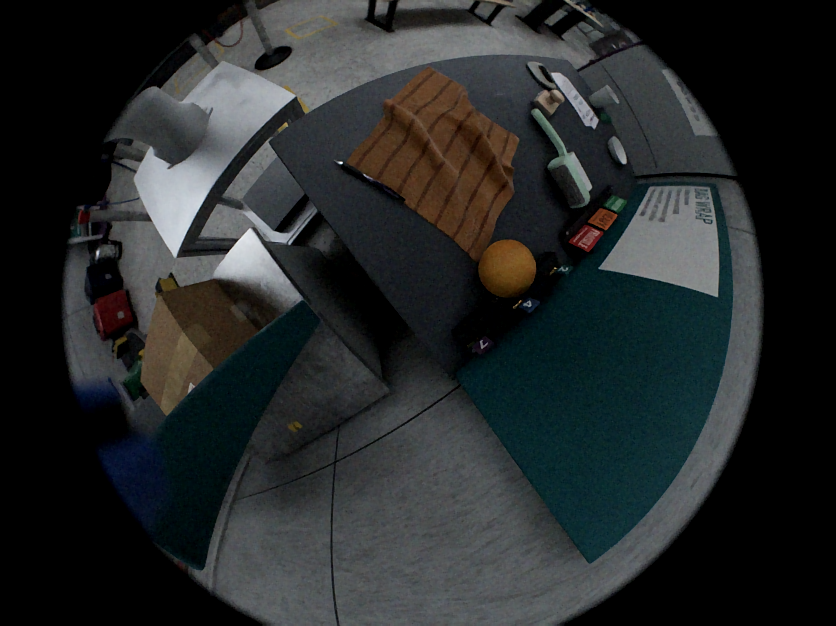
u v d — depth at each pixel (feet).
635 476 0.262
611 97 0.740
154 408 1.101
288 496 1.254
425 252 1.175
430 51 2.735
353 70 2.677
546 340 1.095
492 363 1.254
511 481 0.685
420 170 1.047
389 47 2.543
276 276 1.384
